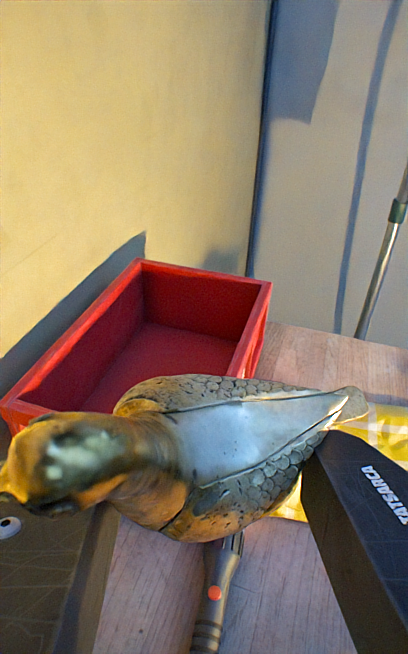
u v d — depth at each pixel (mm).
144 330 640
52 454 59
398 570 76
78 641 77
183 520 95
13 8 353
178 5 646
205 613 332
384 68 1267
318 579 376
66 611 70
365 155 1429
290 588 370
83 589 82
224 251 1340
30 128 400
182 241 915
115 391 539
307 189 1576
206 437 101
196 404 107
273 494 109
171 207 809
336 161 1479
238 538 378
